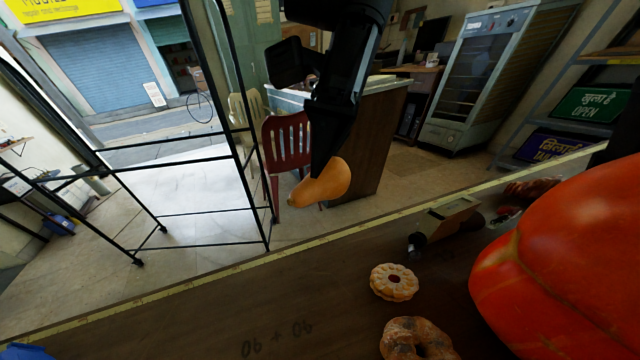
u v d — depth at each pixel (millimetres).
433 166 2074
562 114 1424
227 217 1912
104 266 1639
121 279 1504
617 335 114
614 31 1284
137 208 2301
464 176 1866
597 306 117
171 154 3664
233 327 283
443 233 320
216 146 3634
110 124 7567
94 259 1724
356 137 1353
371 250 350
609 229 120
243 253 1526
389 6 178
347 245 366
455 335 238
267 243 1296
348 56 192
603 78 1413
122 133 5886
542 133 1578
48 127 2625
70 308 1369
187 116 6490
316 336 259
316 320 274
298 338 260
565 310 139
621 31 1278
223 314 300
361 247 358
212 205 2116
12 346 251
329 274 326
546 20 1367
